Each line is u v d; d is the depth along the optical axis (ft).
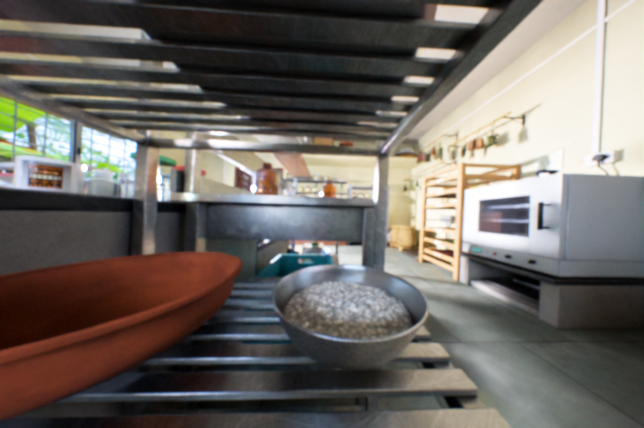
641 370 2.105
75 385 0.333
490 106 6.106
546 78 4.539
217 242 2.006
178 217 1.463
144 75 0.603
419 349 0.554
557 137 4.265
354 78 0.616
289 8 0.411
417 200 10.782
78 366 0.329
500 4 0.357
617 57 3.416
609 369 2.108
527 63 5.000
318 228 1.578
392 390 0.423
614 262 2.909
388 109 0.760
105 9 0.407
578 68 3.954
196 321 0.507
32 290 0.598
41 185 1.205
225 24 0.433
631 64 3.252
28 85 0.668
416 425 0.352
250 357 0.507
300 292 0.737
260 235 1.557
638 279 2.975
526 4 0.337
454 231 5.239
